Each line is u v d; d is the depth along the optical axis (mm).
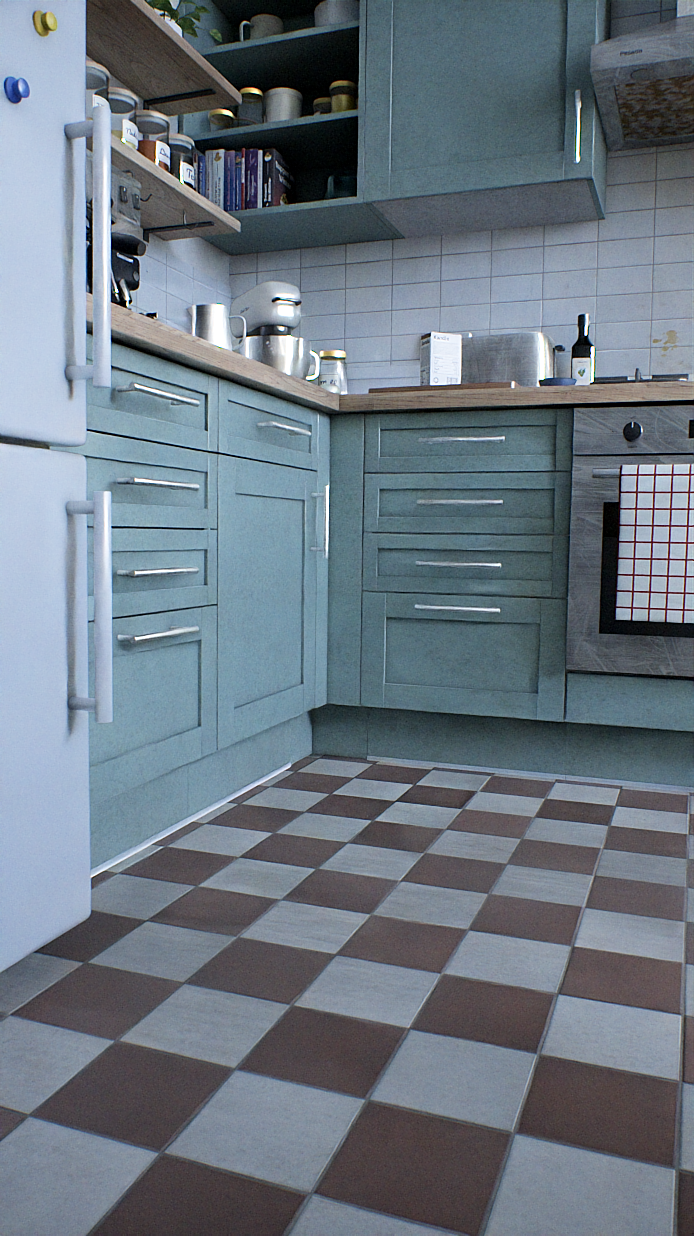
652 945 1326
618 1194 815
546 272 2661
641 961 1275
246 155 2652
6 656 1109
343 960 1268
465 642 2241
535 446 2151
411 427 2241
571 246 2632
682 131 2439
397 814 1942
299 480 2149
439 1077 994
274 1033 1078
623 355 2605
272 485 2014
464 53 2386
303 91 2858
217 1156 860
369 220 2643
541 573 2167
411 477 2250
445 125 2416
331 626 2349
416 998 1166
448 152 2418
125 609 1512
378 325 2843
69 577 1216
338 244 2867
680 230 2530
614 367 2616
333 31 2509
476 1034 1082
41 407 1149
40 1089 959
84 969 1229
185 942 1317
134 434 1515
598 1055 1039
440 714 2334
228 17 2867
